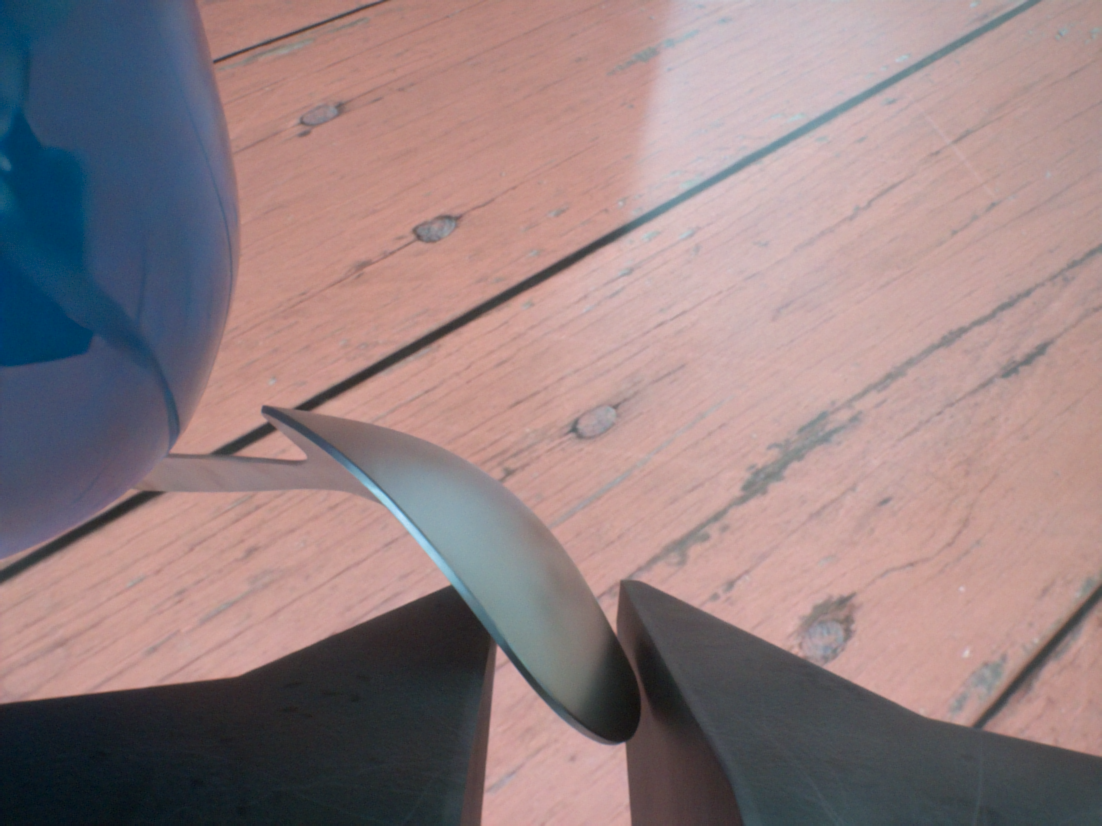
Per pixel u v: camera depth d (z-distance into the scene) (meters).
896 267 0.330
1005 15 0.434
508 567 0.067
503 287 0.310
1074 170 0.370
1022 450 0.286
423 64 0.378
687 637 0.073
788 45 0.406
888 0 0.434
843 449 0.281
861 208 0.347
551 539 0.079
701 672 0.063
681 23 0.410
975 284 0.328
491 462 0.269
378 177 0.337
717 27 0.410
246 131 0.346
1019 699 0.239
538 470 0.269
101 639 0.230
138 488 0.186
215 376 0.279
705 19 0.413
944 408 0.294
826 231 0.338
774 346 0.304
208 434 0.267
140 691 0.051
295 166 0.337
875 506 0.270
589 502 0.264
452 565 0.062
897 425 0.288
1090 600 0.258
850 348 0.306
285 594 0.241
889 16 0.426
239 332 0.290
